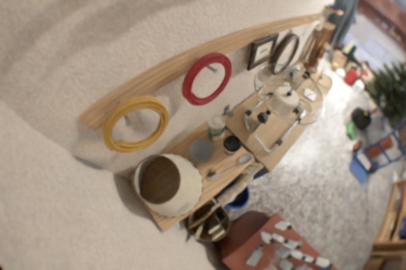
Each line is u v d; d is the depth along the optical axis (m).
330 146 1.425
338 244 0.767
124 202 0.378
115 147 0.286
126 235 0.254
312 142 1.465
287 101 0.569
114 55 0.222
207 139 0.640
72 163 0.243
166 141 0.571
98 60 0.204
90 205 0.216
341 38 0.988
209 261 0.538
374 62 1.914
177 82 0.395
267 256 0.486
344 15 0.802
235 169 0.569
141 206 0.473
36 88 0.126
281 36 0.608
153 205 0.363
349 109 1.743
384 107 1.110
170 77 0.344
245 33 0.408
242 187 0.554
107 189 0.336
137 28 0.219
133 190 0.515
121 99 0.283
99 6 0.142
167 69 0.321
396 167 1.084
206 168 0.571
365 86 1.829
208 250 0.693
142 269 0.186
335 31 0.989
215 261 0.597
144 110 0.378
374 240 0.592
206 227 1.029
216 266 0.534
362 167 1.215
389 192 0.905
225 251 0.598
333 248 0.757
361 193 1.040
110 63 0.226
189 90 0.348
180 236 0.560
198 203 0.494
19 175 0.068
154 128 0.462
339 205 1.027
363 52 2.070
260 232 0.568
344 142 1.442
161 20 0.239
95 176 0.318
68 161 0.231
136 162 0.518
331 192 1.127
